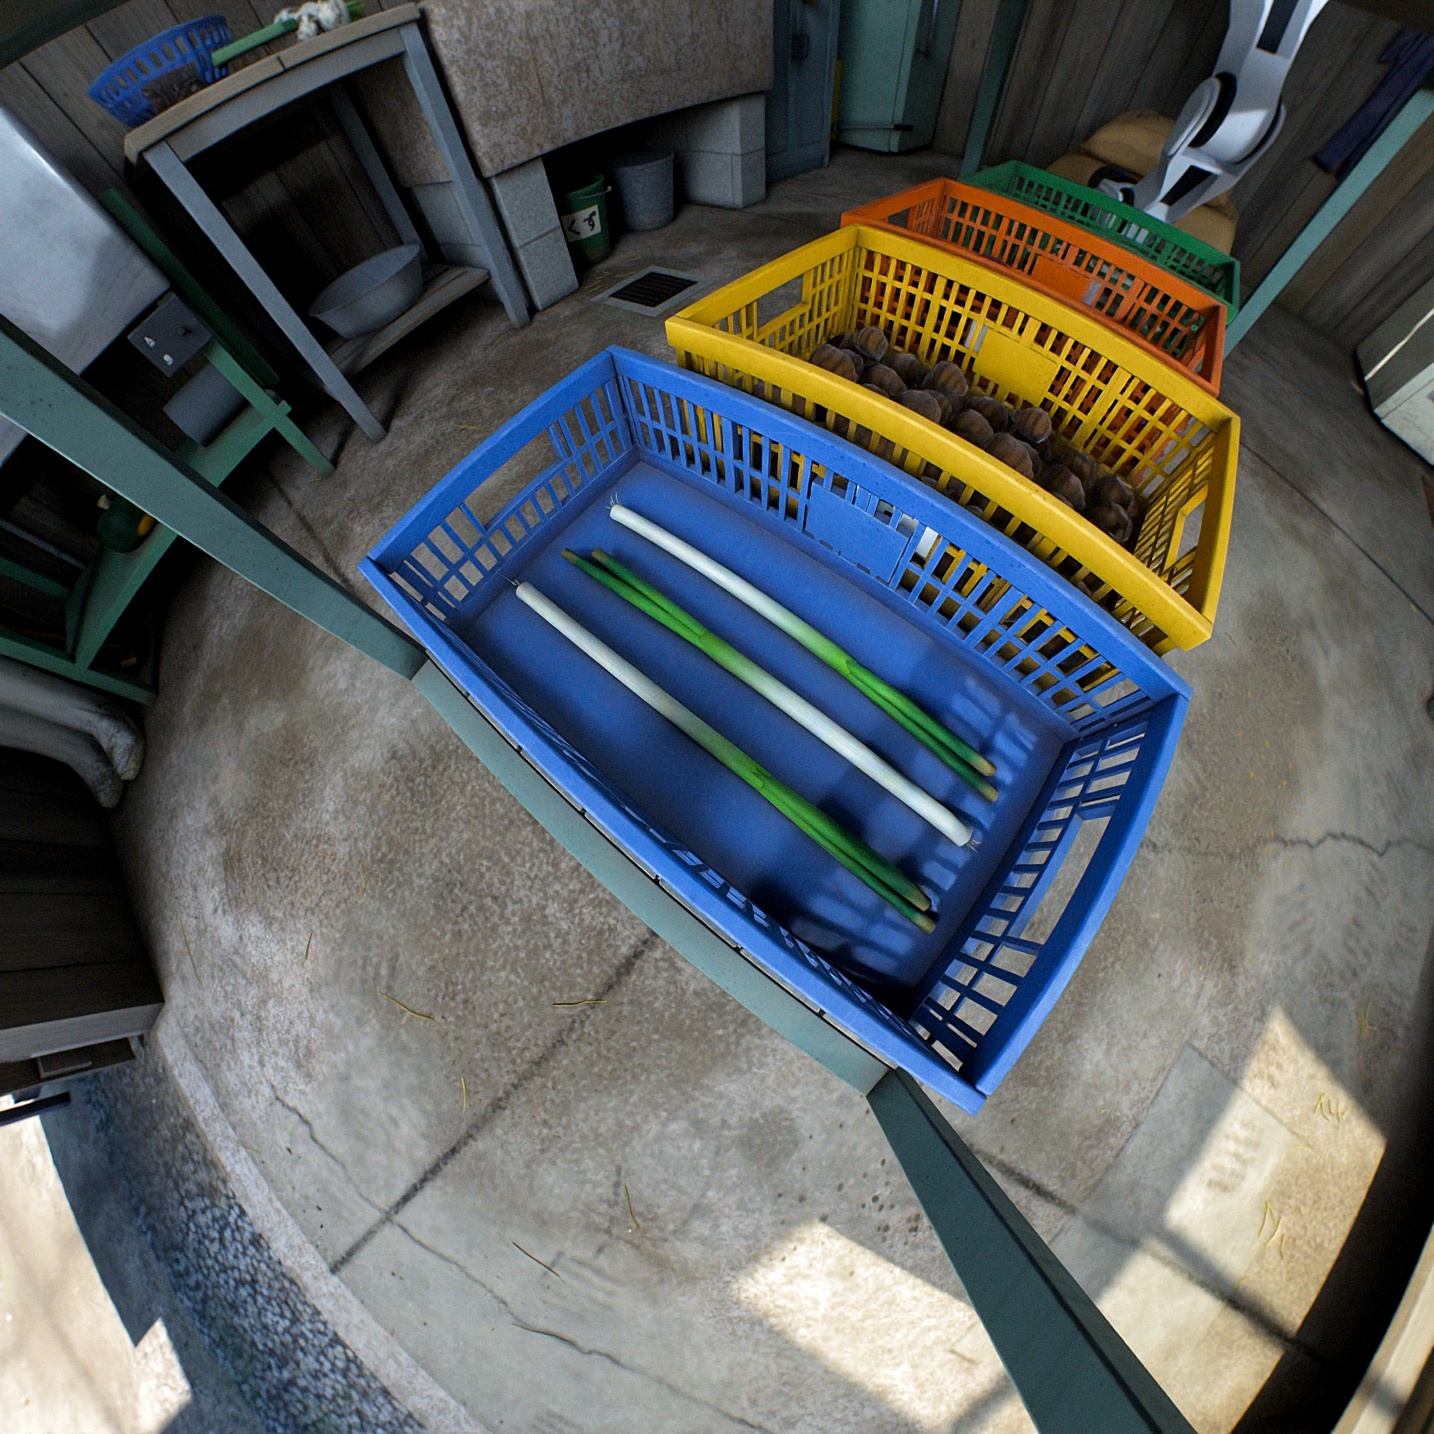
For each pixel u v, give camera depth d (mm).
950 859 381
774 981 397
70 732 654
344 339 861
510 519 801
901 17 848
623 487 527
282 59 277
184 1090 526
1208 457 314
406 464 895
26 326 274
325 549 849
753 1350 378
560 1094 526
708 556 487
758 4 597
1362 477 707
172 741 758
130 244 322
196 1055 549
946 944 360
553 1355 384
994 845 380
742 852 400
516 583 500
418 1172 490
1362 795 492
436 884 623
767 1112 502
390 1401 340
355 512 871
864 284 509
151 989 574
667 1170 485
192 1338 349
